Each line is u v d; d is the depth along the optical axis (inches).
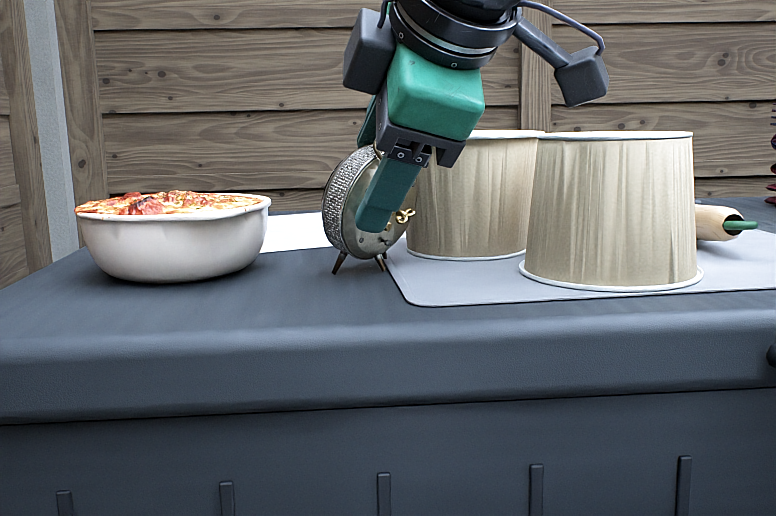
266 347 15.14
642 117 39.84
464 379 15.55
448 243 21.42
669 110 39.87
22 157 34.61
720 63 39.58
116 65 37.29
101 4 36.65
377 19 16.09
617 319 15.76
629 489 16.99
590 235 17.60
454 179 20.83
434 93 14.75
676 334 15.73
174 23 36.95
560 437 16.61
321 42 37.82
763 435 16.99
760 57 39.68
